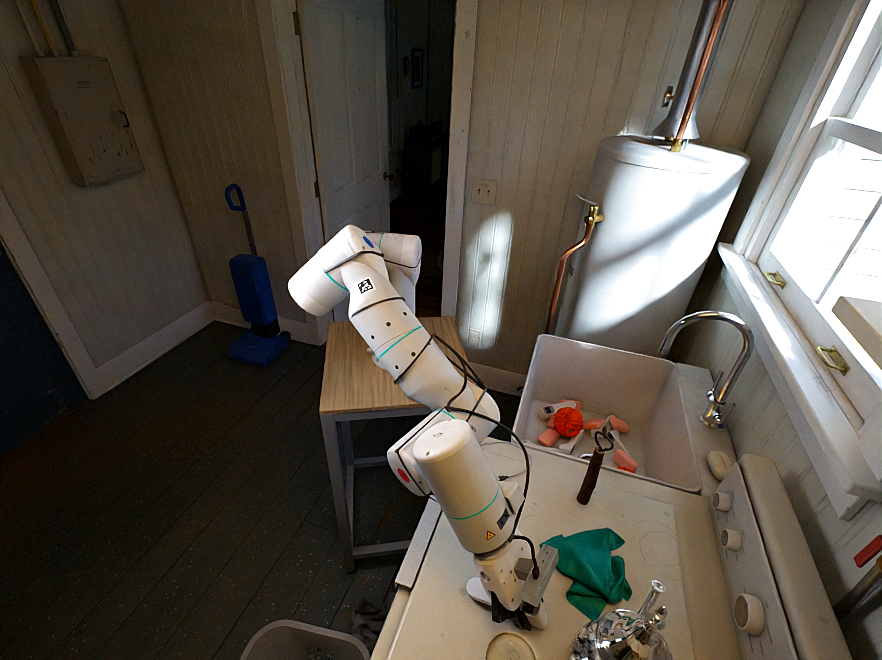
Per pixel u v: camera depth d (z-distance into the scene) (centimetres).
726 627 78.2
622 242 146.9
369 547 167.4
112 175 222.5
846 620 69.6
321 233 268.6
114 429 229.7
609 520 92.6
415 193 613.9
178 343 294.4
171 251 276.3
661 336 163.7
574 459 113.9
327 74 233.7
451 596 78.6
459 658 70.7
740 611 73.1
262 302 269.9
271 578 169.5
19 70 186.1
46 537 179.7
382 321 76.2
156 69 229.5
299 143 230.0
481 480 63.5
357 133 273.1
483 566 67.4
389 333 76.1
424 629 74.0
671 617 77.1
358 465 201.1
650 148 141.1
